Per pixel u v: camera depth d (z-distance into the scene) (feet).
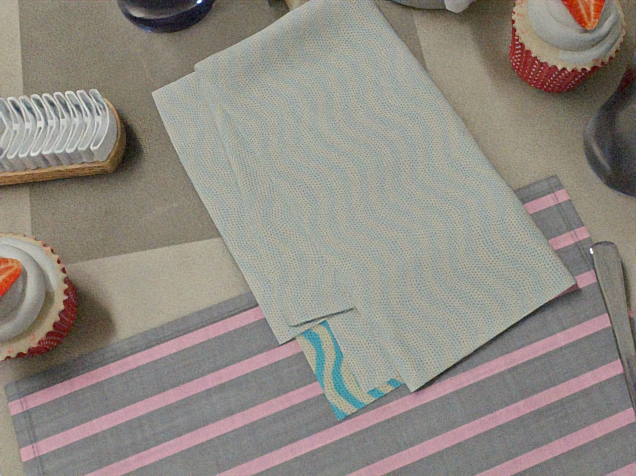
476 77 1.457
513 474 1.204
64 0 1.504
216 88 1.388
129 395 1.238
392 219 1.319
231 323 1.280
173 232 1.344
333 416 1.230
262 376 1.251
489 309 1.278
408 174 1.354
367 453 1.212
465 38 1.486
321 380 1.246
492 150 1.406
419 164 1.360
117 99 1.432
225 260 1.328
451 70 1.461
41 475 1.195
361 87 1.409
